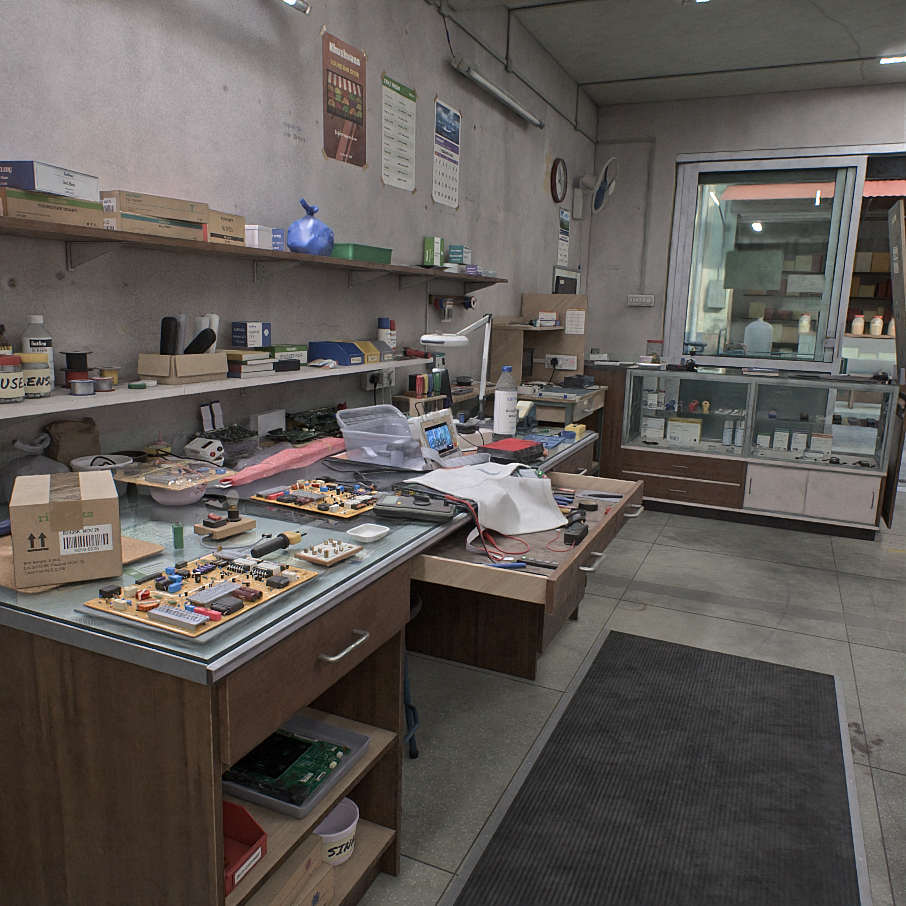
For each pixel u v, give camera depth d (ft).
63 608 3.862
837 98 17.619
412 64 10.604
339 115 9.101
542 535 6.158
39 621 3.702
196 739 3.481
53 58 5.638
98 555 4.129
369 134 9.771
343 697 5.466
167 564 4.535
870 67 16.117
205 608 3.749
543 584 4.814
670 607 10.749
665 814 6.316
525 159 15.231
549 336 15.758
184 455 7.330
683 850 5.900
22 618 3.753
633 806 6.407
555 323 15.253
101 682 3.693
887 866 5.805
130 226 5.647
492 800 6.435
